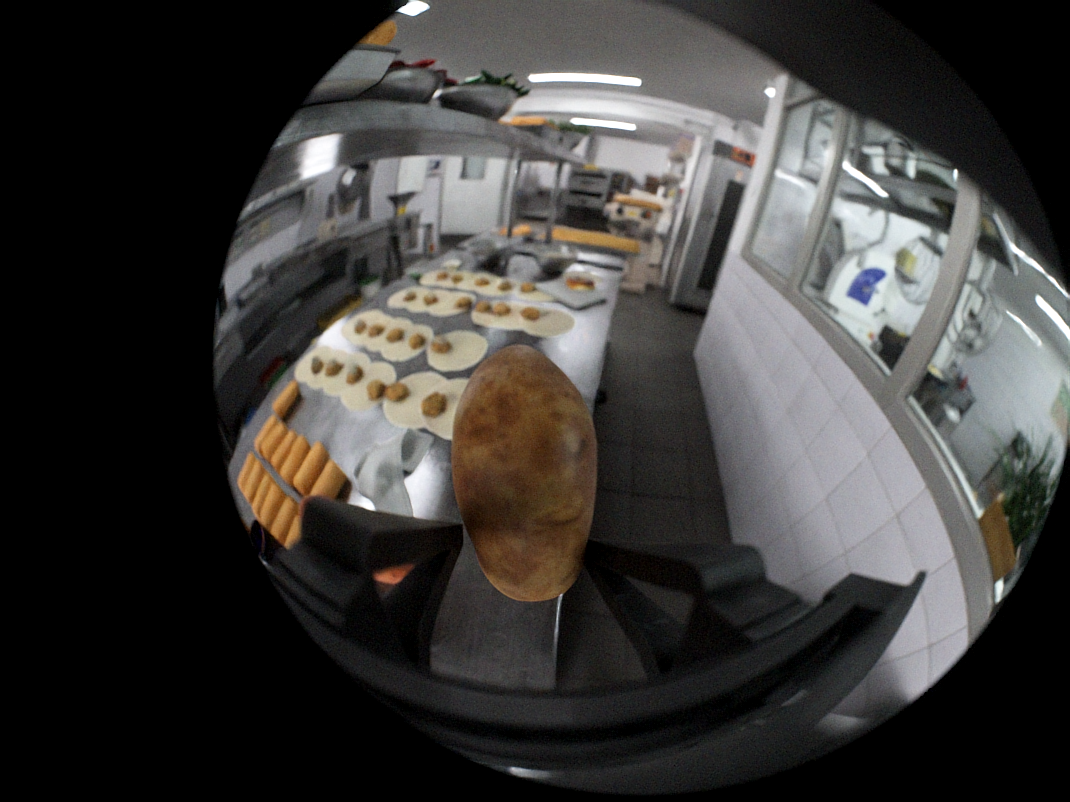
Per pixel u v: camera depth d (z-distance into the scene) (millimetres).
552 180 6114
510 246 1007
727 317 1819
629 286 3243
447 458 351
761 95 1503
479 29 537
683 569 53
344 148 97
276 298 599
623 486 1292
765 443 1112
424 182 2668
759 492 1052
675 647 53
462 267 955
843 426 692
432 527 57
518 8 428
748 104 1814
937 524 271
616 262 1279
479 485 72
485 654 149
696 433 1693
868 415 600
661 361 2252
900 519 385
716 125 2514
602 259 1278
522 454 75
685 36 866
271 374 543
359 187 974
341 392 340
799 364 985
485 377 87
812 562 617
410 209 2868
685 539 1114
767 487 1008
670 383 2046
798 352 1003
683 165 3748
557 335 696
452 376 490
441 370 493
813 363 899
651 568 62
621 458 1429
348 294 1514
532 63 1352
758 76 1177
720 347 1860
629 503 1222
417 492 286
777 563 773
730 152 2120
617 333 2457
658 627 60
